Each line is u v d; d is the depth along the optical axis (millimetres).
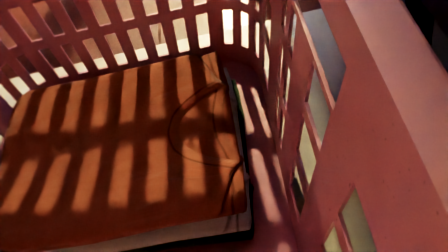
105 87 436
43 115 426
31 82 504
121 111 418
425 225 133
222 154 370
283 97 358
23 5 444
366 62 169
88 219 343
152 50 495
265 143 428
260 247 362
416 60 157
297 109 304
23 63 922
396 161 150
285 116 353
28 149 407
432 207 127
